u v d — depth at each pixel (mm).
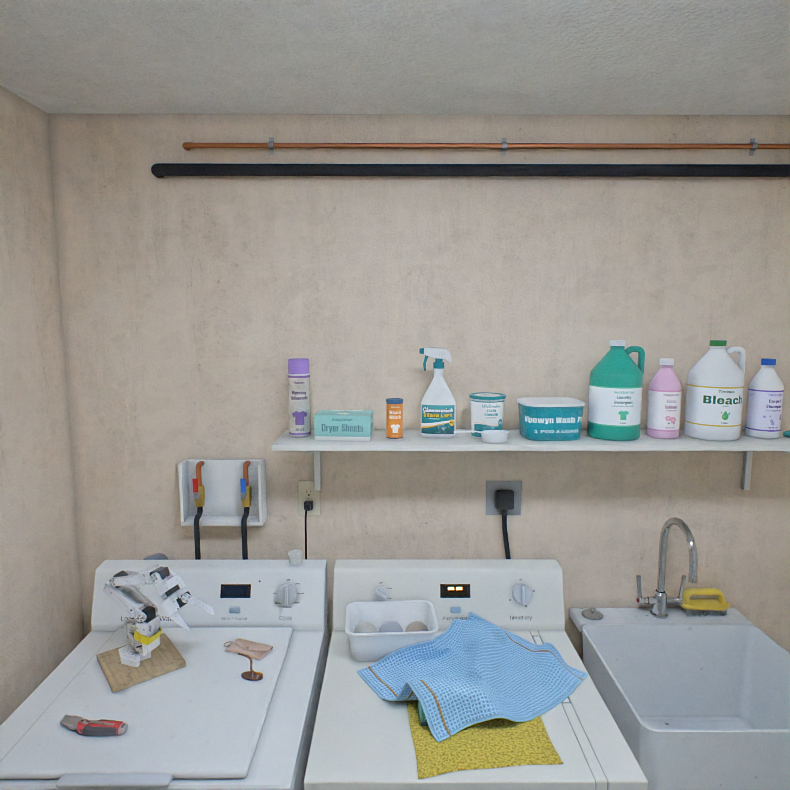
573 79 1515
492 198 1805
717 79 1514
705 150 1789
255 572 1739
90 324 1850
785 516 1938
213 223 1812
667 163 1794
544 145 1750
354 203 1805
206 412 1887
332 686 1458
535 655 1577
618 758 1220
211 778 1160
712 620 1886
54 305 1806
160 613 1719
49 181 1779
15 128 1619
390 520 1935
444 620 1718
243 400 1882
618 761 1212
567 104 1692
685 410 1797
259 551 1947
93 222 1810
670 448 1662
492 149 1787
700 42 1311
